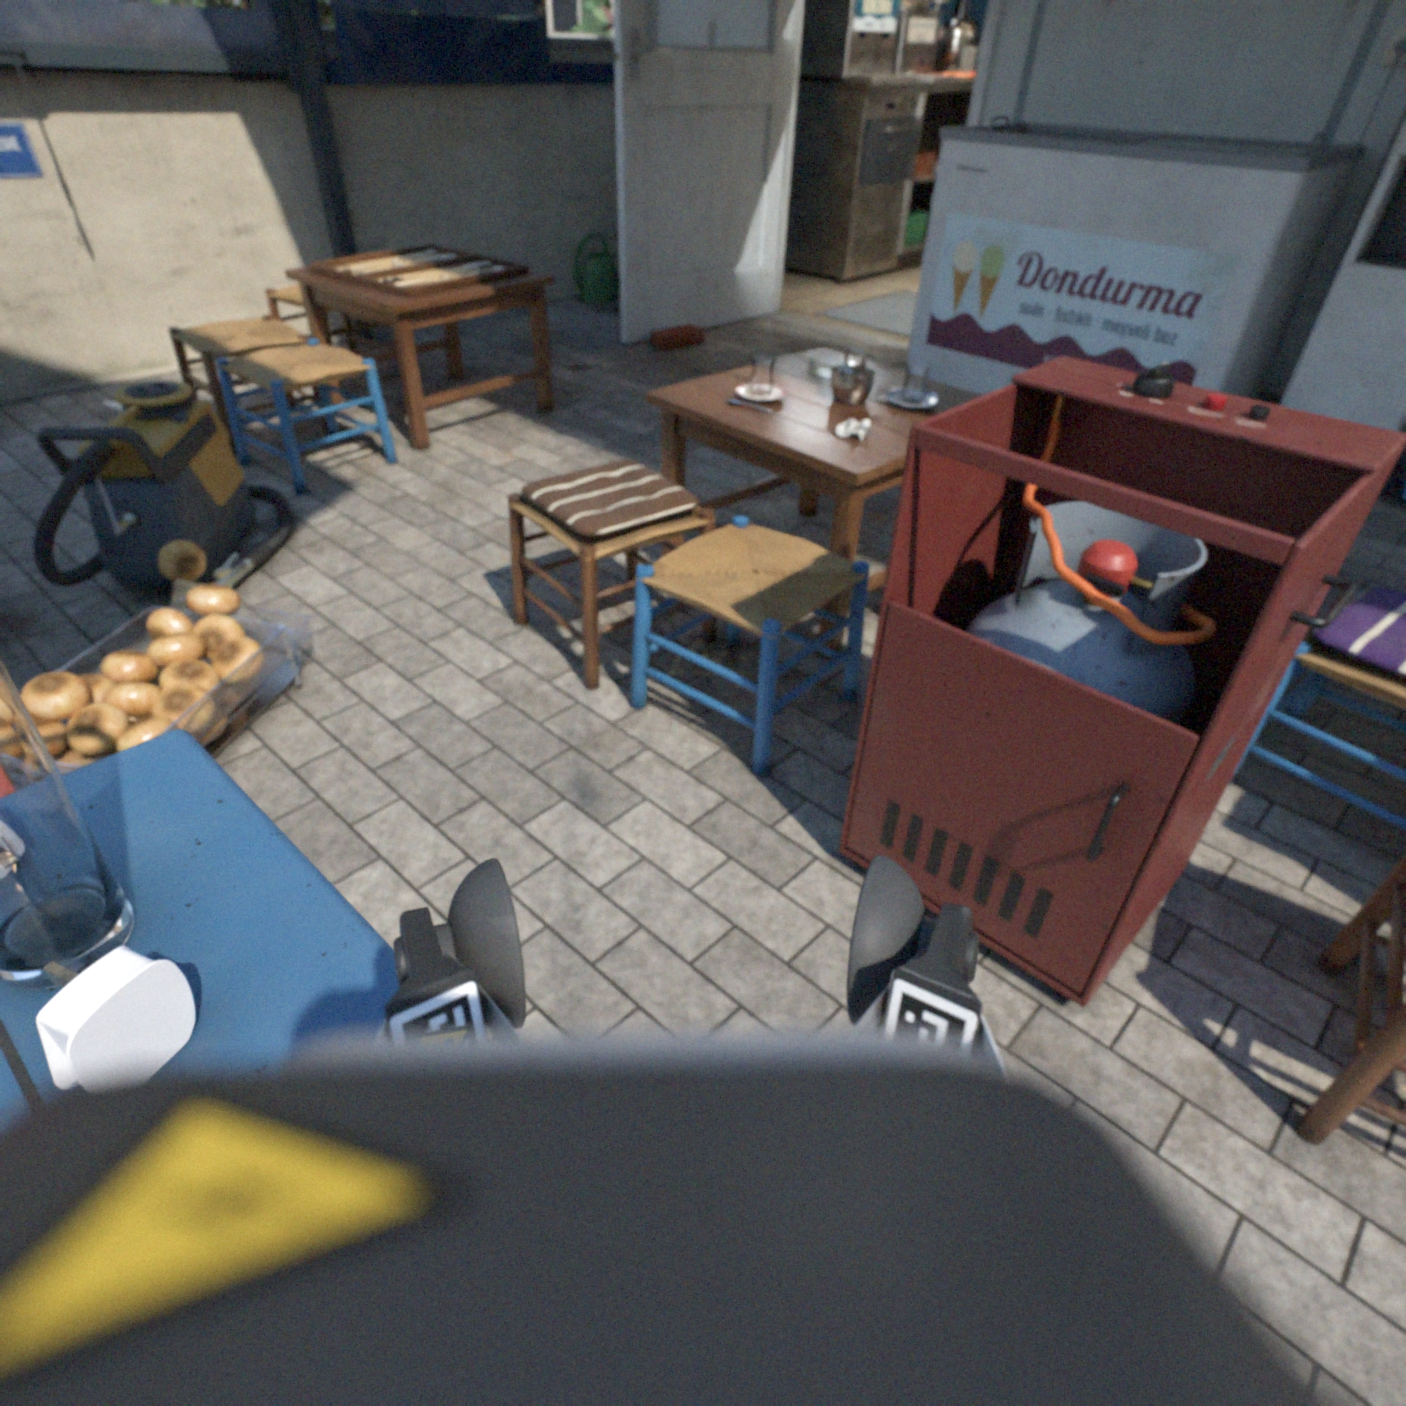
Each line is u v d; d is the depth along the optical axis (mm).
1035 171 2760
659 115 3459
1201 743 960
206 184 3205
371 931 433
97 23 2785
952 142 2889
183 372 2830
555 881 1431
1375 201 2415
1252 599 1178
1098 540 1206
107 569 2003
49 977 358
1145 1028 1250
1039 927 1230
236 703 1655
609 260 4371
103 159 2978
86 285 3085
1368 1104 1071
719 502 2260
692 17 3970
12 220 2885
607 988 1275
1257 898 1449
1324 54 2652
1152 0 2863
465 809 1554
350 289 2675
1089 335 2852
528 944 1331
